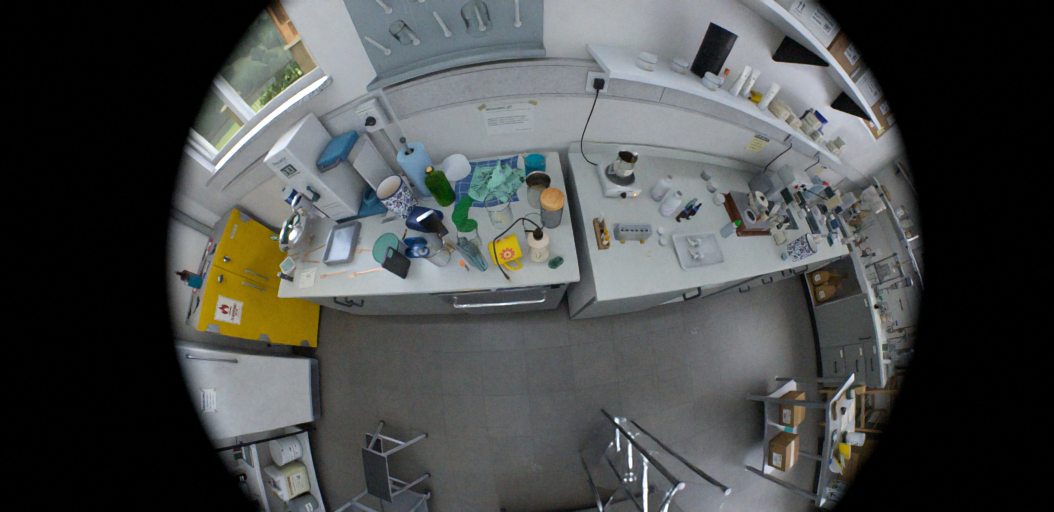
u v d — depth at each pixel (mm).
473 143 897
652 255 798
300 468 713
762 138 794
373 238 808
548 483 1128
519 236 815
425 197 871
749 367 1400
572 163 956
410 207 807
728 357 1450
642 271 774
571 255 791
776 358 1403
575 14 409
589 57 559
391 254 692
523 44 489
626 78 429
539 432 1286
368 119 553
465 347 1495
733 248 822
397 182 766
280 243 647
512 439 1261
